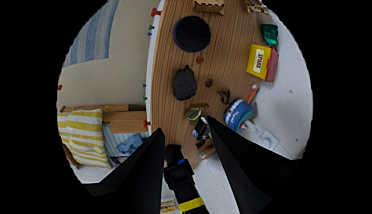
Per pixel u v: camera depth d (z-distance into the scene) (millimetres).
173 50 166
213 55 200
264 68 197
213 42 182
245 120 283
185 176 204
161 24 130
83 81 595
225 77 246
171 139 294
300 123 165
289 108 218
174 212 620
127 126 663
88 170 648
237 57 225
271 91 295
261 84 339
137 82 878
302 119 158
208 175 704
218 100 281
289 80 208
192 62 193
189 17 127
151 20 609
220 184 555
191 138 330
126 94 890
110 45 582
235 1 125
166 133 272
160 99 211
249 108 269
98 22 383
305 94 143
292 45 147
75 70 487
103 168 807
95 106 738
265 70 195
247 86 306
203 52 188
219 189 555
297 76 169
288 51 178
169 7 114
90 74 610
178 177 203
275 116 281
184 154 376
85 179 508
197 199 146
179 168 220
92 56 536
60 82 391
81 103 674
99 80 689
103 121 626
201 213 115
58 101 440
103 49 564
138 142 759
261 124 345
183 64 188
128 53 700
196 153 412
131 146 766
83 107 659
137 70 819
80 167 592
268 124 311
